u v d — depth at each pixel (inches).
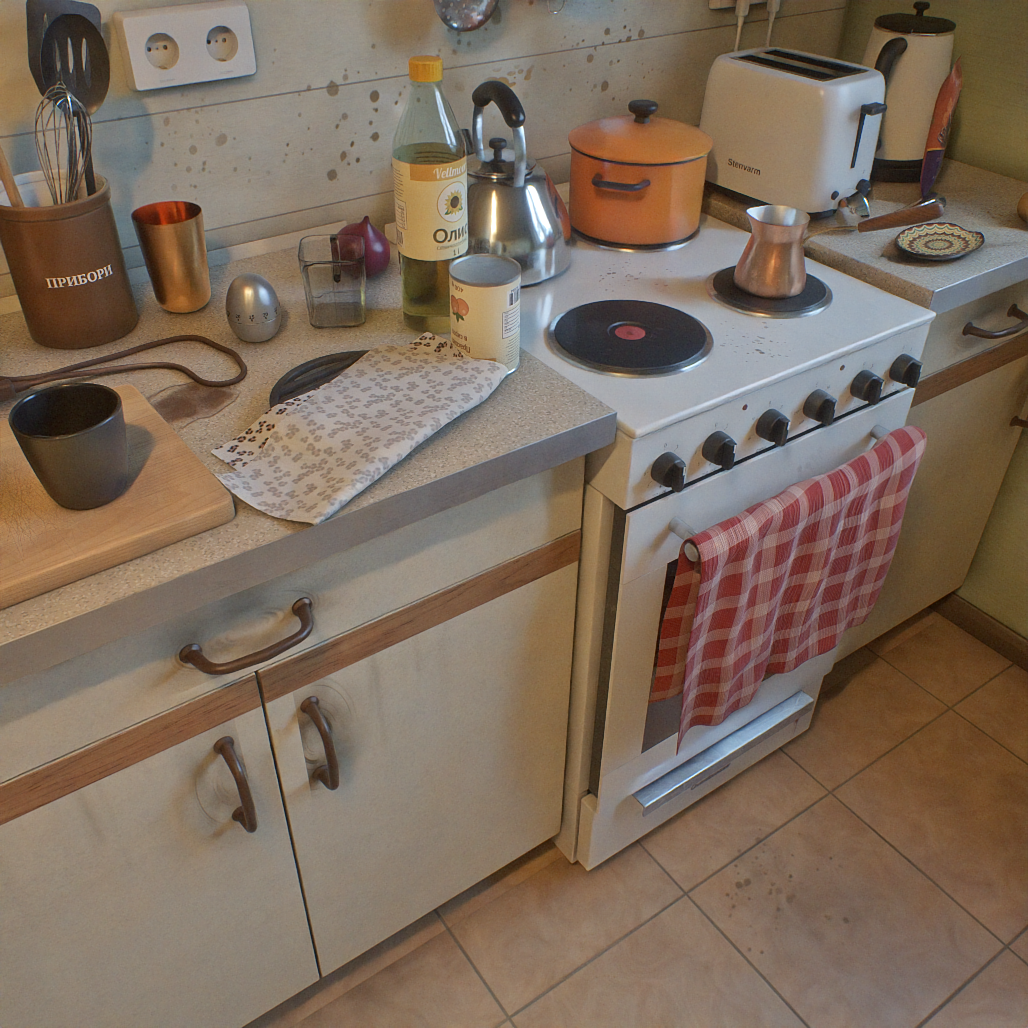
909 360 48.23
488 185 47.89
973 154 64.81
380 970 55.63
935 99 59.49
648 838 62.68
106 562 31.01
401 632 40.86
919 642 77.07
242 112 47.96
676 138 52.16
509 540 41.96
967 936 57.60
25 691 31.73
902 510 50.36
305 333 44.39
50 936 38.04
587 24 56.73
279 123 49.29
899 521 50.67
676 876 60.55
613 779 53.48
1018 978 55.61
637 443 40.08
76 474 30.88
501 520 41.00
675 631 46.51
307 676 38.92
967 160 65.29
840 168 54.52
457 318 40.02
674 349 44.34
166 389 40.29
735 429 43.65
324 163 51.74
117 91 44.29
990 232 55.00
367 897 49.73
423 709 44.48
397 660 41.69
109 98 44.25
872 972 55.81
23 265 40.64
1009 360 61.04
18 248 40.19
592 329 45.85
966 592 77.37
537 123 58.19
